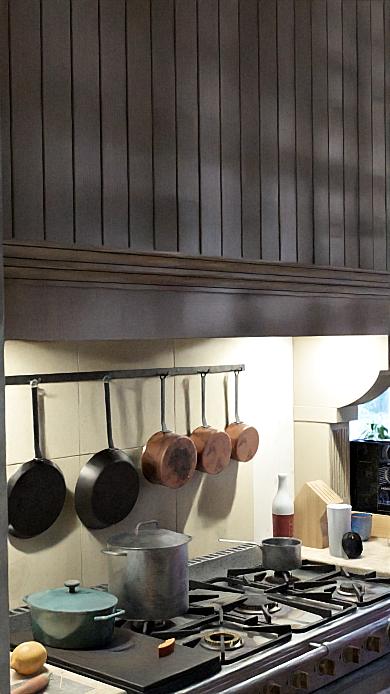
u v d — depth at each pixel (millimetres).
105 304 2170
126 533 2734
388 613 2914
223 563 3305
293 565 3179
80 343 2883
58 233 2070
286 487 3512
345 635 2635
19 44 1988
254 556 3438
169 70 2337
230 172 2516
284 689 2505
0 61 1951
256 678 2317
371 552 3449
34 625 2468
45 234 2044
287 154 2709
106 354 2964
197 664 2284
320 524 3517
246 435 3361
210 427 3343
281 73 2686
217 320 2471
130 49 2235
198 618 2810
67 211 2089
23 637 2509
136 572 2630
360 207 3008
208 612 2767
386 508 3682
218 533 3377
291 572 3341
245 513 3494
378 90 3092
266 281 2567
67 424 2844
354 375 3559
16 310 1978
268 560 3190
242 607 2859
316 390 3675
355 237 2986
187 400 3251
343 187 2939
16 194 1983
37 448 2706
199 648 2528
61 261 2000
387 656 2899
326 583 3039
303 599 2997
